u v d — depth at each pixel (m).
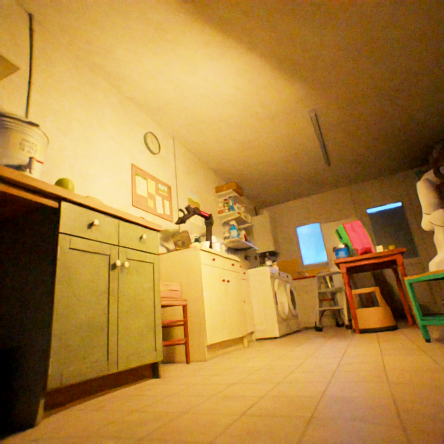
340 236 3.332
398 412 0.773
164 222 3.012
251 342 3.278
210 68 2.699
